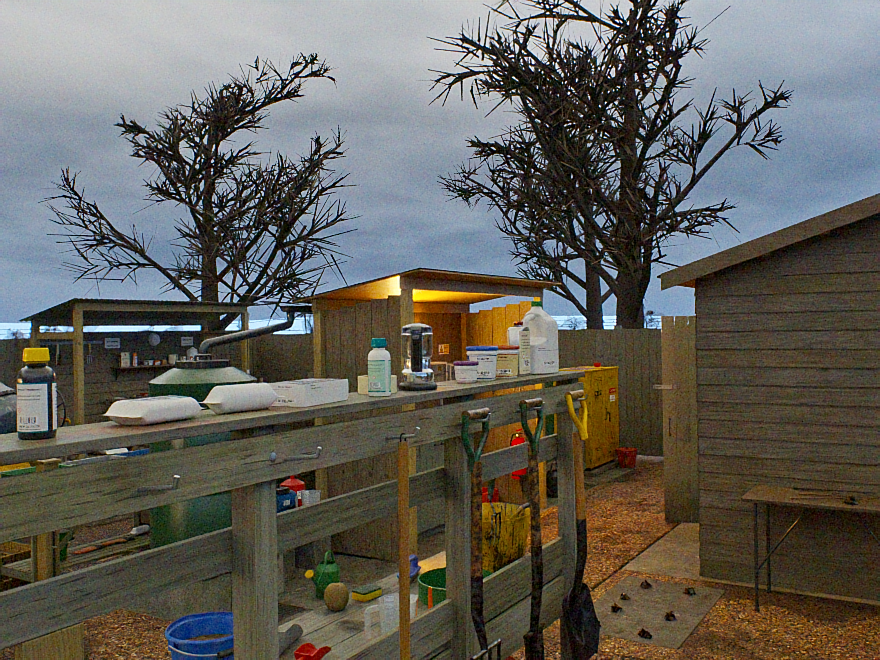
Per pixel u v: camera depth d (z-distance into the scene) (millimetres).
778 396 5640
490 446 8625
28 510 1327
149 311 12289
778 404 5644
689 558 6474
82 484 1411
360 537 6601
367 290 6719
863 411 5371
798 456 5573
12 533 1304
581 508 3115
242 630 1809
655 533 7253
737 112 22268
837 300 5447
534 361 3167
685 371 7605
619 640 4805
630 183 20573
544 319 3213
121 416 1595
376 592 2982
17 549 6296
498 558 3196
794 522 5591
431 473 2534
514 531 3205
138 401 1620
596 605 5404
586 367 10824
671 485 7641
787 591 5623
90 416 12028
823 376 5493
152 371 12979
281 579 5785
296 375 14708
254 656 1791
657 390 11307
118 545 6292
